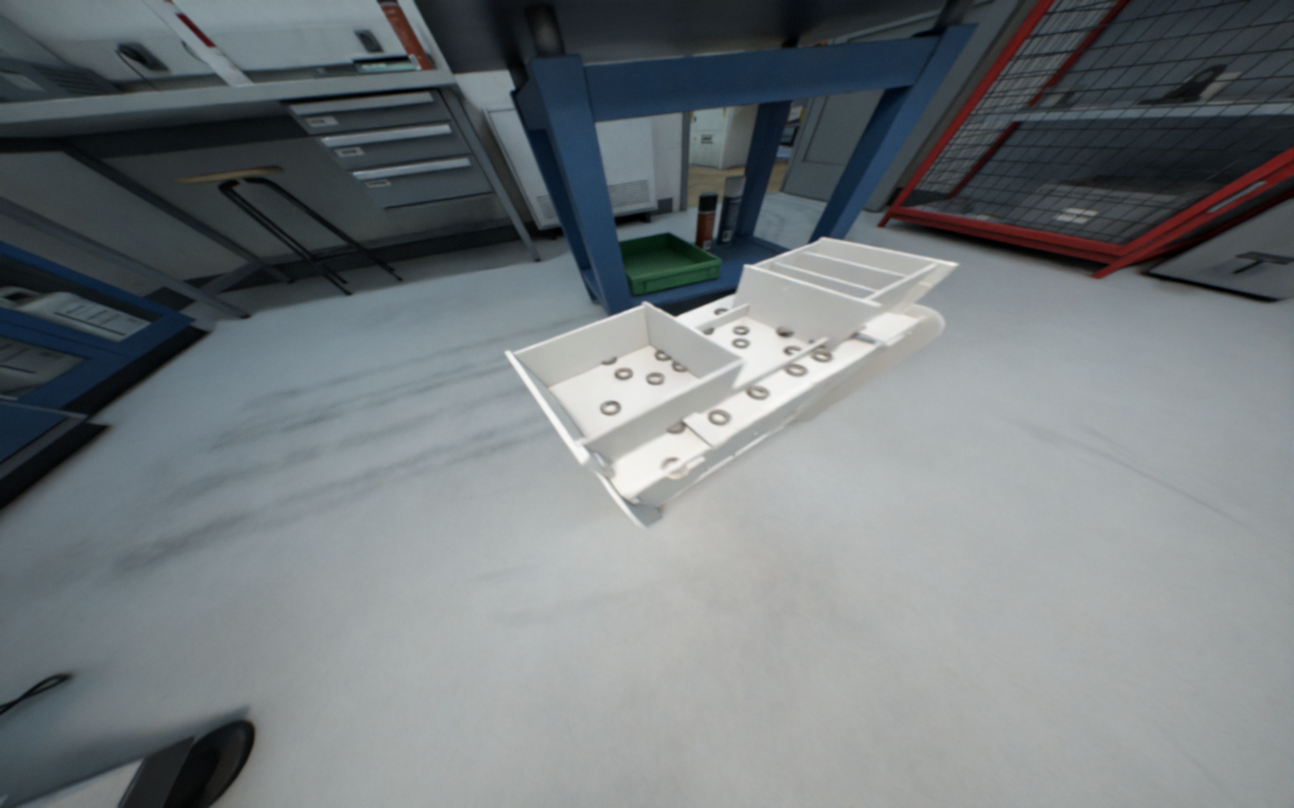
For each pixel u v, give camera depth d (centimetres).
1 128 76.2
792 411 44.4
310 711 37.0
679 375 27.2
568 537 49.9
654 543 48.0
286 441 72.5
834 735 32.1
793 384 25.5
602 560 46.8
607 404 24.7
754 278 29.3
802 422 63.3
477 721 35.1
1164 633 35.6
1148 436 54.2
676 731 33.3
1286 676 32.4
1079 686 33.1
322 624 43.7
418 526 53.6
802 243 140.5
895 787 29.4
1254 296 80.4
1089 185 106.4
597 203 47.3
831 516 48.7
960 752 30.6
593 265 60.1
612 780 31.2
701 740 32.6
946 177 144.8
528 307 115.4
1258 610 36.3
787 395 23.2
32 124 75.7
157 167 115.6
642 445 21.8
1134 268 97.9
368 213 150.4
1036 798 28.3
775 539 46.9
